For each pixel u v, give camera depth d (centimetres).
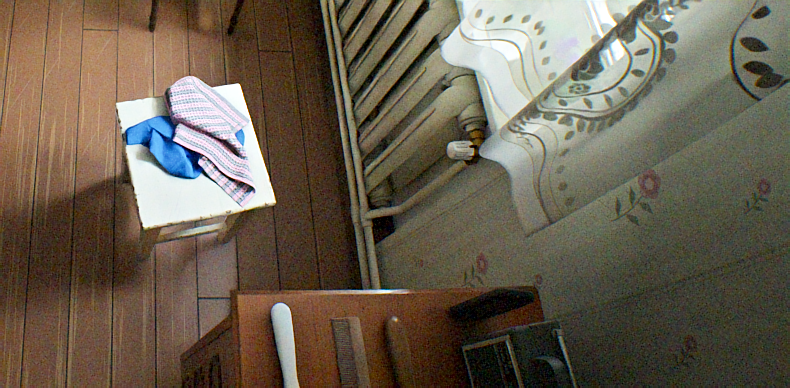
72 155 189.2
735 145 66.3
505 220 111.4
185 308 170.7
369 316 87.7
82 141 191.5
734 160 66.4
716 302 67.3
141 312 169.5
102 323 167.5
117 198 183.9
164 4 216.6
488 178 117.4
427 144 155.4
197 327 168.5
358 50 185.5
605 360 84.6
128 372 162.2
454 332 87.2
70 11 212.8
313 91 204.5
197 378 126.3
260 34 213.4
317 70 208.3
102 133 193.1
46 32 208.5
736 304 64.5
